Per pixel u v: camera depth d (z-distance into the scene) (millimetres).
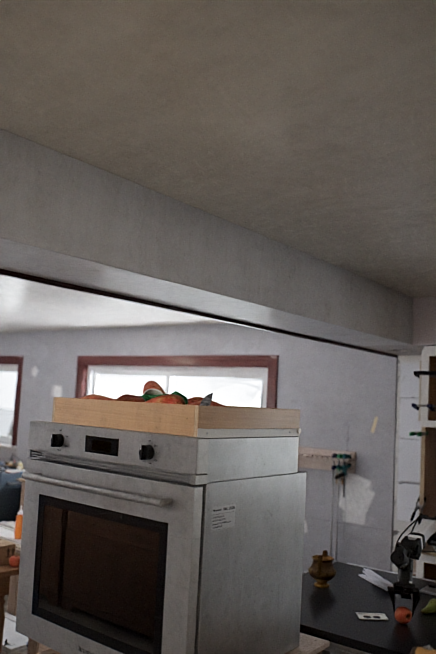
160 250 2105
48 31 1180
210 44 1202
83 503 1895
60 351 7019
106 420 1956
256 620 1882
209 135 1629
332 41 1168
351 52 1201
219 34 1166
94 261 1881
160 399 1897
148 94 1420
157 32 1170
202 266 2273
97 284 2266
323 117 1488
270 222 2393
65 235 1799
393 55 1202
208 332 5705
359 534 4571
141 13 1111
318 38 1161
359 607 2556
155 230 2089
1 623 3382
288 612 2021
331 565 2831
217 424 1791
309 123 1525
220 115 1509
